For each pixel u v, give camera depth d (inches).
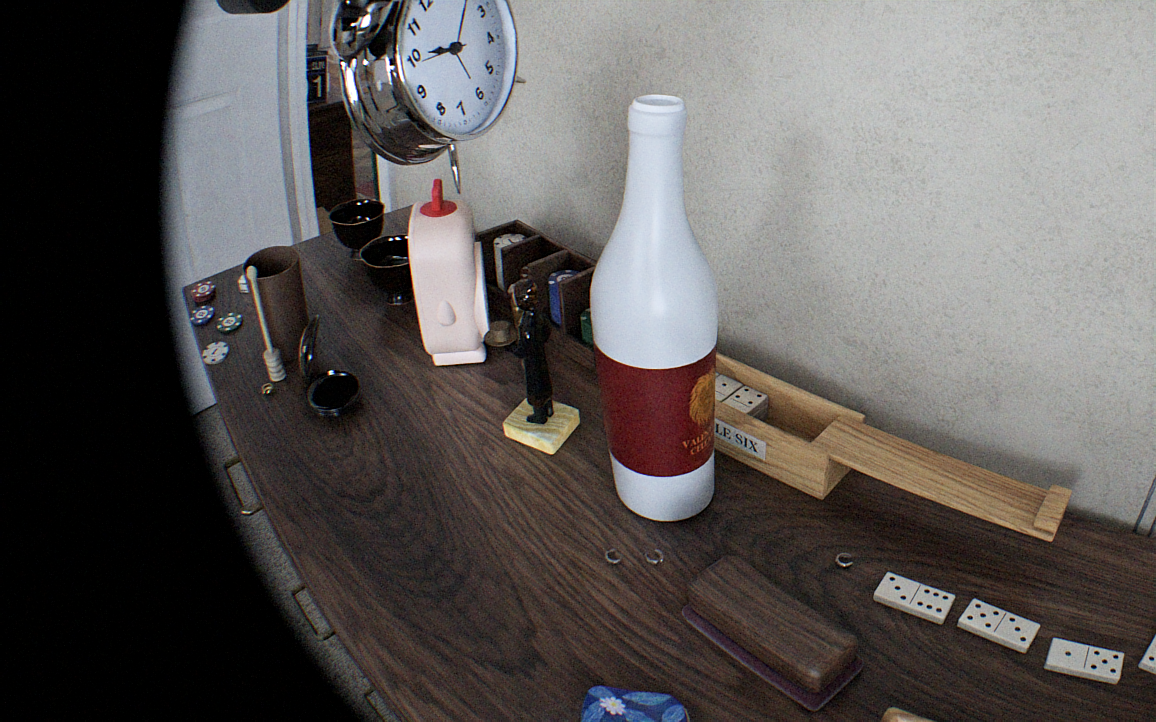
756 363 25.20
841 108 21.47
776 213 23.25
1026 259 20.38
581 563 14.96
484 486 16.17
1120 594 17.64
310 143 74.56
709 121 23.48
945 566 18.03
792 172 22.65
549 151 27.31
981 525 19.87
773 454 19.97
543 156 27.56
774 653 12.77
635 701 11.00
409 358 20.11
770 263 23.83
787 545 17.70
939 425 22.83
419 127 11.09
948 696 13.73
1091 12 18.13
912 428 23.26
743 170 23.38
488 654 11.09
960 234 20.96
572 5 25.02
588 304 24.02
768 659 12.93
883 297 22.44
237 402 13.63
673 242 15.55
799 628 13.42
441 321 19.49
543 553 14.78
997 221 20.45
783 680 12.93
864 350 23.21
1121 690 14.27
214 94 37.72
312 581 9.99
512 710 9.94
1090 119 18.81
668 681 12.40
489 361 21.65
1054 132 19.25
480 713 9.44
